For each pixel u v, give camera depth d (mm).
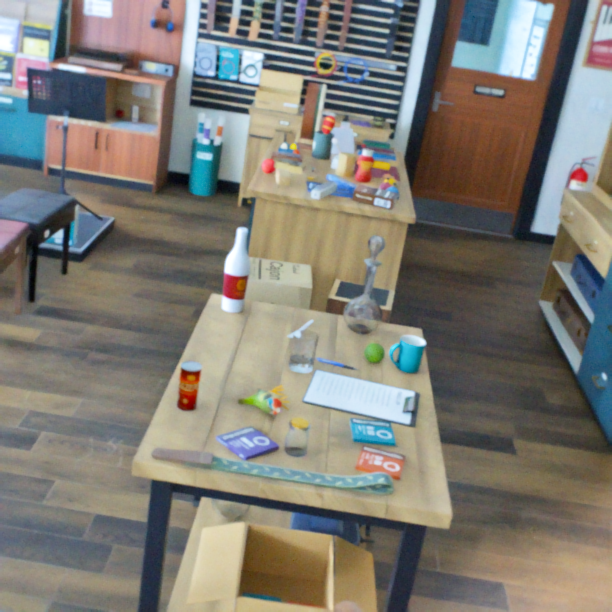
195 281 5525
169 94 7151
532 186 7482
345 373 2697
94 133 7064
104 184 7261
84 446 3592
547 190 7510
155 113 7459
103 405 3922
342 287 4378
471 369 4916
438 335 5312
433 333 5330
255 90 7352
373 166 5364
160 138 7084
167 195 7257
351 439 2327
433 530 3422
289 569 2689
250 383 2537
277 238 4541
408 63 7212
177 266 5727
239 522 2920
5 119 7174
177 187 7538
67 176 7258
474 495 3703
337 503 2079
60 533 3061
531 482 3874
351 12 7081
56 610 2718
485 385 4747
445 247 7097
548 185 7494
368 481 2108
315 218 4490
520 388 4781
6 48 7086
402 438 2374
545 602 3119
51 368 4169
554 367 5128
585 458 4156
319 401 2489
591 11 6978
